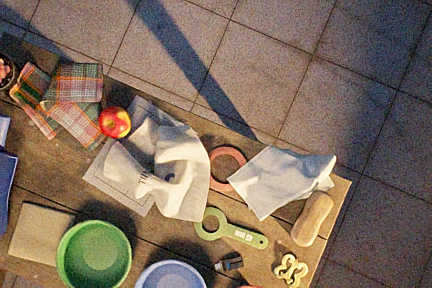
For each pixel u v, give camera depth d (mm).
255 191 972
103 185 981
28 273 978
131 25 1807
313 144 1788
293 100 1795
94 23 1807
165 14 1809
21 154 987
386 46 1802
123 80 1799
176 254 980
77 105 964
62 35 1806
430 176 1783
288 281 973
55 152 987
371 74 1798
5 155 909
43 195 984
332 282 1767
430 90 1795
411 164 1785
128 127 943
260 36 1805
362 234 1774
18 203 983
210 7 1809
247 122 1792
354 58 1801
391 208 1778
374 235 1774
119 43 1804
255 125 1791
